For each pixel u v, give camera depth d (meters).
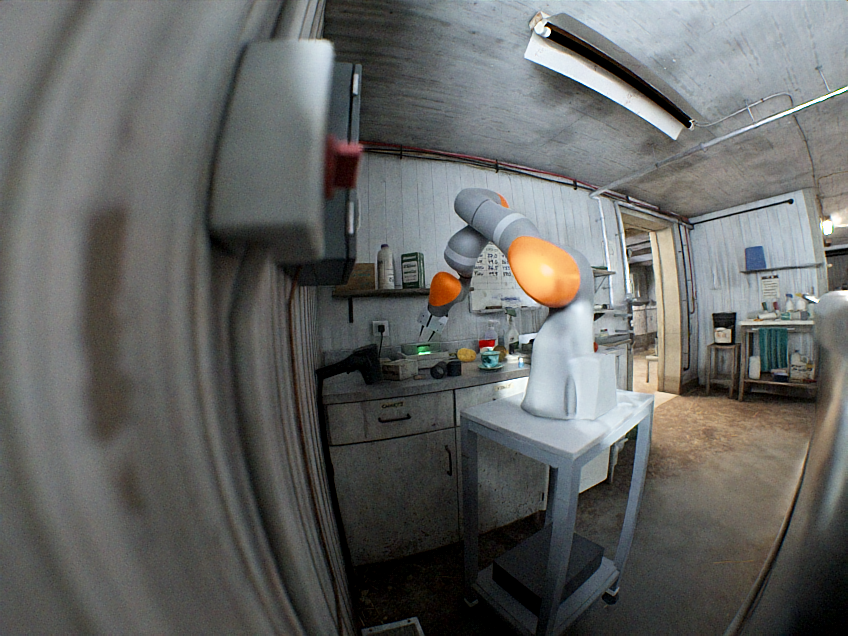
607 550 0.957
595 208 2.283
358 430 0.992
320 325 1.514
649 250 5.726
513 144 1.714
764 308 2.063
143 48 0.059
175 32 0.074
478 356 1.684
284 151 0.159
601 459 1.466
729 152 1.381
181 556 0.077
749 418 1.701
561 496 0.484
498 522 1.175
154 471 0.081
